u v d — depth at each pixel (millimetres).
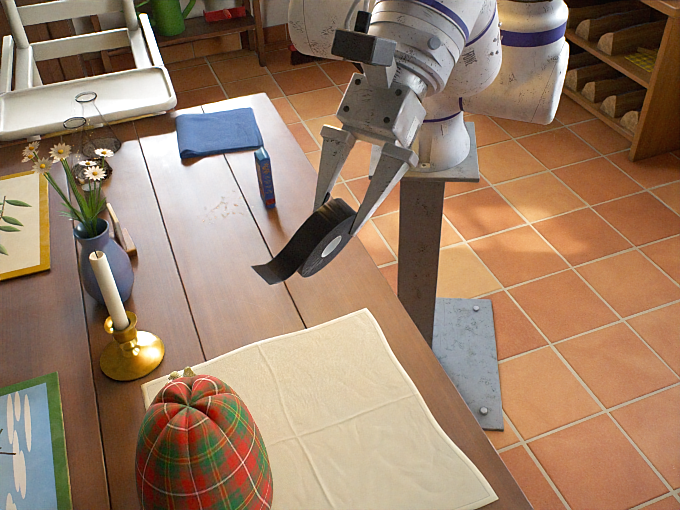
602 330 2022
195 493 714
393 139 653
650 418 1783
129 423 932
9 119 1531
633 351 1956
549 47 1208
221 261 1180
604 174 2625
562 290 2155
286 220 1261
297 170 1385
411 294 1739
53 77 2800
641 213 2434
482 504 822
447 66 657
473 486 841
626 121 2681
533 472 1679
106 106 1560
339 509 825
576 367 1920
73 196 1346
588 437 1748
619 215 2430
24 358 1029
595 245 2312
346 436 902
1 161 1454
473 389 1861
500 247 2323
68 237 1247
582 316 2067
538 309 2096
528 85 1243
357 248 1193
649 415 1791
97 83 1650
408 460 872
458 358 1945
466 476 851
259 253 1193
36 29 2665
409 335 1034
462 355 1953
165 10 3157
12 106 1577
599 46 2721
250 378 982
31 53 1846
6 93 1607
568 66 3023
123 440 912
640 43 2707
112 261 1054
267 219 1265
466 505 822
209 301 1107
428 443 889
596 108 2818
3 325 1083
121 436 917
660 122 2591
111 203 1323
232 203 1308
